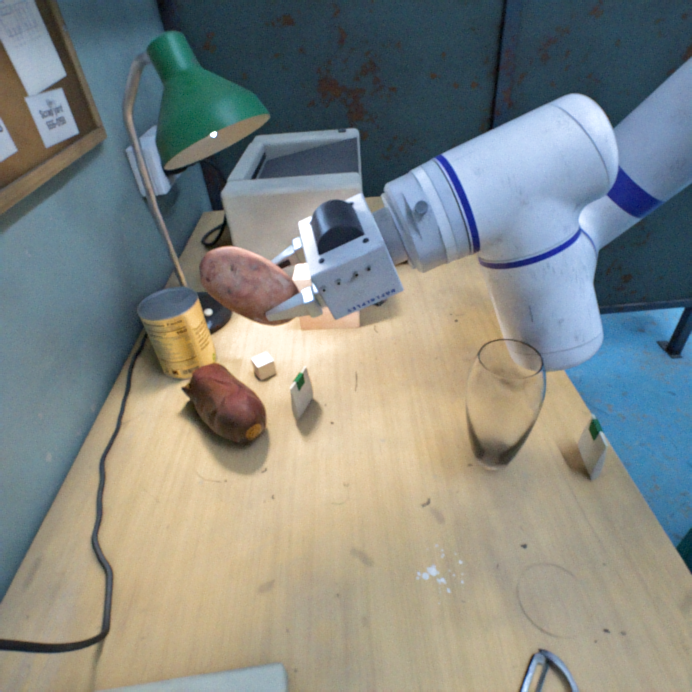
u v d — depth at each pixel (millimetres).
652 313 1926
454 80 1130
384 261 413
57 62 593
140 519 497
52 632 414
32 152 532
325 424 585
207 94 463
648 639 377
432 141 1216
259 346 722
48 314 554
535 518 466
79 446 592
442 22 1056
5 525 460
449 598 412
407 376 644
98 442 588
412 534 462
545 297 442
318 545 460
